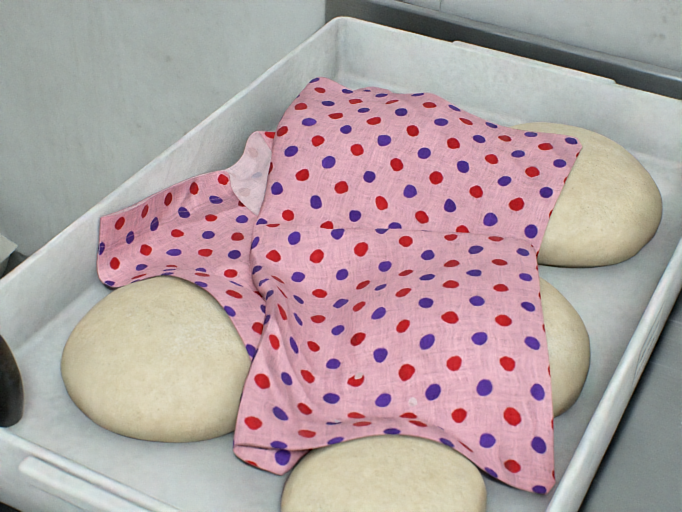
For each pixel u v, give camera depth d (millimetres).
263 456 699
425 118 934
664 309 803
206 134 941
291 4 1205
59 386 773
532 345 747
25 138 1539
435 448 682
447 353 745
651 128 1011
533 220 877
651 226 902
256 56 1266
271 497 699
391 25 1132
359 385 757
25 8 1407
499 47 1085
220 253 894
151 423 717
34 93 1482
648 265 901
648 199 904
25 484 664
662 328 833
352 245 861
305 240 872
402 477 655
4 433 650
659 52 1031
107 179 1500
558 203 881
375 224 903
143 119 1407
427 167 910
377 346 771
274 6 1217
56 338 812
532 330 756
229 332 751
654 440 763
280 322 766
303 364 766
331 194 912
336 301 836
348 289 845
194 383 719
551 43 1061
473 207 896
